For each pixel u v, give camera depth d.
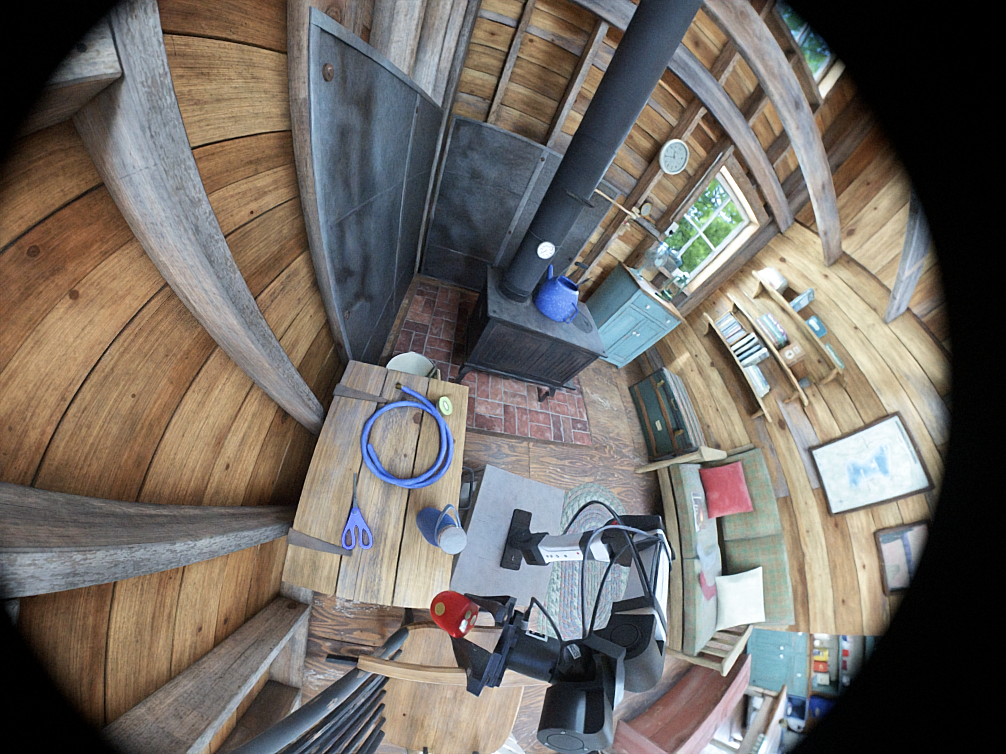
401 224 0.851
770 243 0.618
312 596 0.581
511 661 0.134
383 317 1.087
